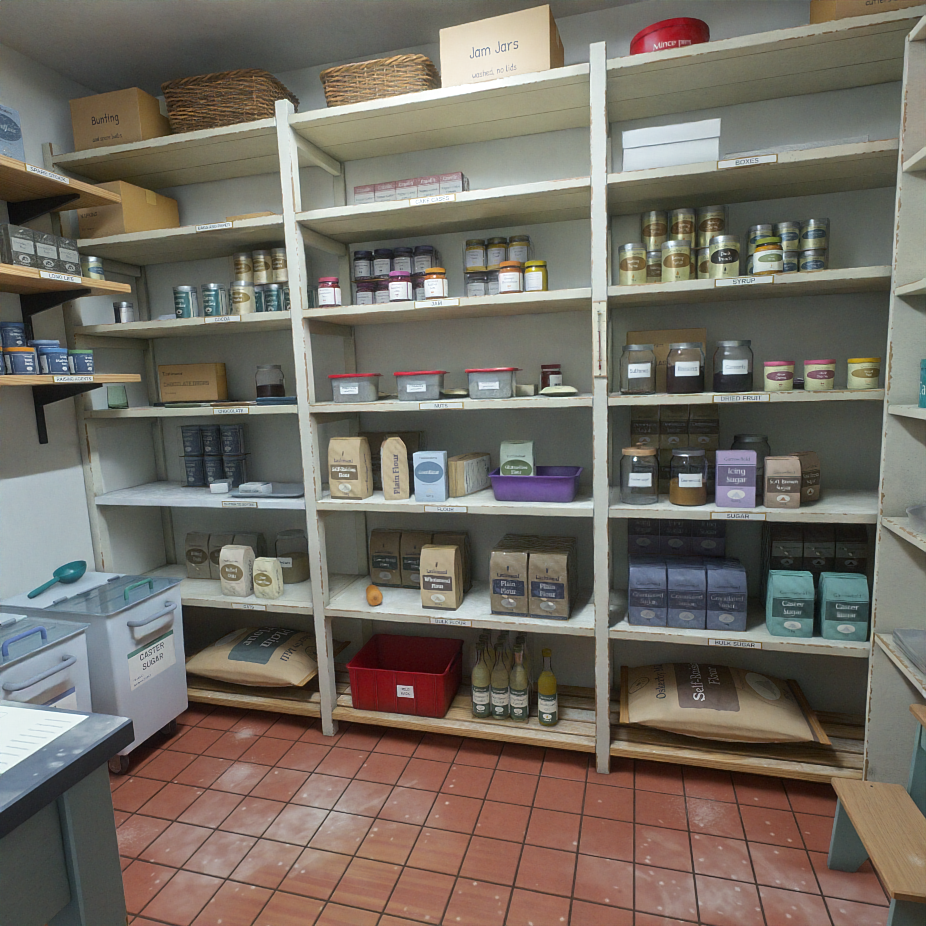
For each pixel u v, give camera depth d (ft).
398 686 7.149
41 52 7.041
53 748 2.281
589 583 7.582
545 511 6.249
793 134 6.312
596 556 6.187
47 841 2.226
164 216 7.861
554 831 5.716
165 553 9.196
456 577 6.917
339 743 7.235
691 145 5.559
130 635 6.615
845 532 6.200
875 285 5.745
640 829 5.700
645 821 5.799
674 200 6.277
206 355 8.593
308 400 6.813
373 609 7.048
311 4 6.339
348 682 8.040
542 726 6.857
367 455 7.061
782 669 7.111
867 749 5.661
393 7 6.443
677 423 6.523
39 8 6.234
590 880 5.149
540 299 5.955
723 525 6.671
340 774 6.664
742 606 6.041
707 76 5.698
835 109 6.183
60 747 2.286
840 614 5.770
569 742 6.549
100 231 7.398
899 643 5.085
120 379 7.045
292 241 6.584
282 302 7.445
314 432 6.931
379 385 7.954
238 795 6.385
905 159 4.932
